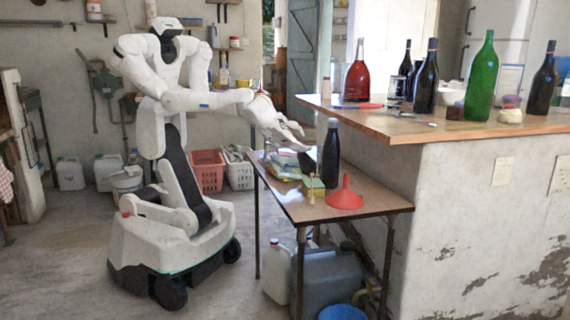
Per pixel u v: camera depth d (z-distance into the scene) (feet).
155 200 6.566
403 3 9.954
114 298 6.056
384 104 5.572
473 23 9.575
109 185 10.274
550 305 5.600
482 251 4.740
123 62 4.657
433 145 3.971
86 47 9.826
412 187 4.192
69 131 10.346
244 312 5.796
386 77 10.917
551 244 5.132
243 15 10.770
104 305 5.890
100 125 10.540
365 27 11.342
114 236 6.258
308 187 4.224
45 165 10.428
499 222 4.665
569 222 5.103
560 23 8.425
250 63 11.257
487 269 4.887
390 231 4.294
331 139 4.300
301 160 4.852
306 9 17.537
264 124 4.539
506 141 4.276
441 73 13.404
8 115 7.677
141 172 9.467
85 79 10.060
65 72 9.864
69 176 10.253
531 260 5.105
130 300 6.017
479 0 9.323
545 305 5.557
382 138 3.791
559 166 4.635
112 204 9.546
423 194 4.142
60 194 10.112
